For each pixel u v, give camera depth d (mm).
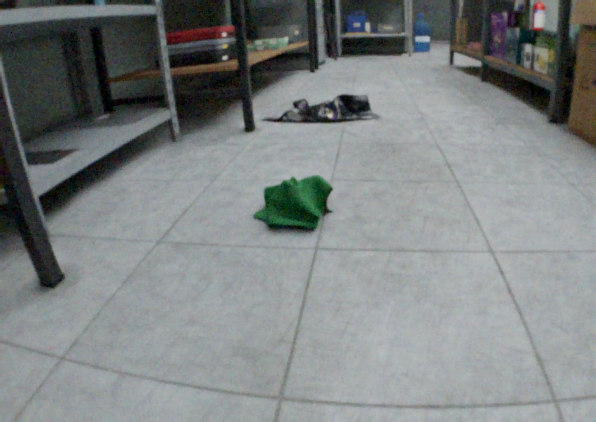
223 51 1442
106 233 735
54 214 832
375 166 987
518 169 928
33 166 799
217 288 564
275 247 662
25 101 1053
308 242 671
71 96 1274
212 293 554
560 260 565
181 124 1565
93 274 604
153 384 401
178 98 1357
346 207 785
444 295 520
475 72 2739
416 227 696
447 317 479
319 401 379
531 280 529
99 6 843
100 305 530
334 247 652
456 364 408
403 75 2572
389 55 4174
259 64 3118
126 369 420
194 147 1239
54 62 1165
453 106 1621
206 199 858
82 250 676
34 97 1091
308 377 409
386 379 399
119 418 356
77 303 533
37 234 533
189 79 2261
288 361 432
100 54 1315
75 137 1022
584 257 564
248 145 1216
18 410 348
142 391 391
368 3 4284
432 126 1323
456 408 354
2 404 352
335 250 643
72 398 374
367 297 530
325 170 979
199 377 412
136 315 510
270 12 2917
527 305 481
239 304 530
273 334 474
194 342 464
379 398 377
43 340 457
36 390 378
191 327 489
